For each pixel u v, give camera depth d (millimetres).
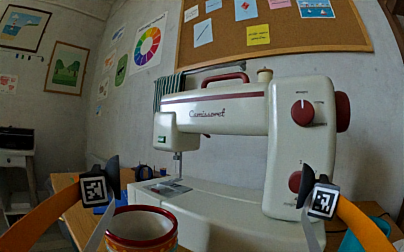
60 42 1279
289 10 479
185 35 790
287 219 178
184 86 738
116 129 1163
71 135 1527
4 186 617
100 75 1509
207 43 704
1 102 762
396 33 175
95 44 1695
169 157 809
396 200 201
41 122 1212
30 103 1087
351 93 367
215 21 684
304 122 163
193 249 216
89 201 84
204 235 207
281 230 162
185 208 240
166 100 339
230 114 254
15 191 842
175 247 143
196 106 293
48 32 1126
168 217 179
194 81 747
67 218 241
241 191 325
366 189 304
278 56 526
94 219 276
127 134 1058
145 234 189
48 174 1245
